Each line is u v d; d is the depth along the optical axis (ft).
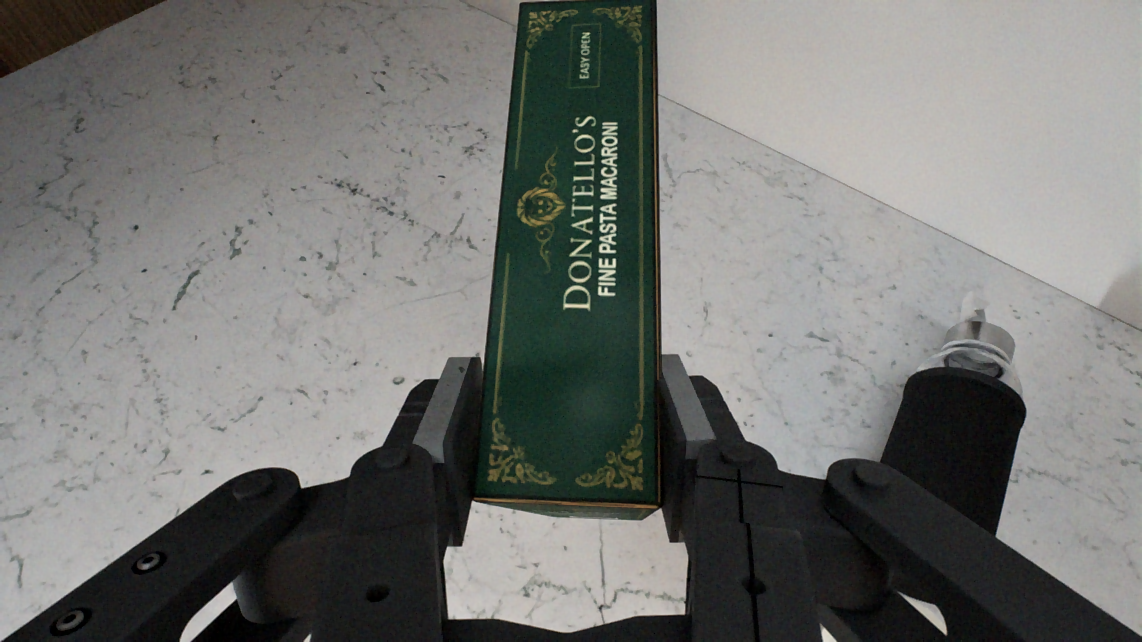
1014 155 1.408
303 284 1.520
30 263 1.540
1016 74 1.293
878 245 1.632
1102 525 1.218
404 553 0.212
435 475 0.308
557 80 0.475
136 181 1.713
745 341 1.451
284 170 1.748
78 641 0.194
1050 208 1.436
